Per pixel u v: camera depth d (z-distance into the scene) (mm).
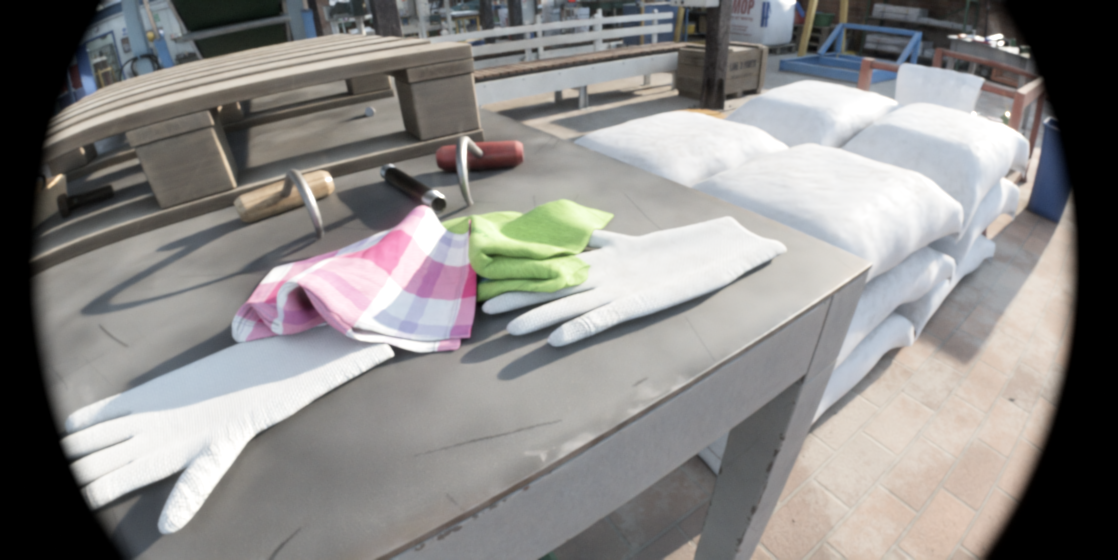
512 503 220
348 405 262
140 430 237
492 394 263
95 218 522
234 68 767
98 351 314
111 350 315
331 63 582
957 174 1200
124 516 194
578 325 288
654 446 275
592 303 314
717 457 1059
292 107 1024
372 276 311
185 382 268
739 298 326
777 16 6706
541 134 723
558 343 281
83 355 310
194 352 310
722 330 298
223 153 530
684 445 299
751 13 6775
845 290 341
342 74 562
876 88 4806
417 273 346
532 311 305
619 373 271
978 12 5597
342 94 1105
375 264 316
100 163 826
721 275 330
